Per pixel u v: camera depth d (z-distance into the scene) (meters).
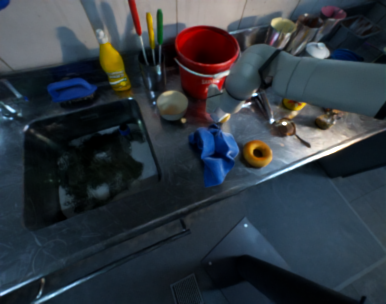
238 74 0.320
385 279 1.235
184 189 0.537
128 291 1.110
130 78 0.729
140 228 0.478
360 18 0.872
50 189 0.618
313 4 0.809
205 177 0.553
